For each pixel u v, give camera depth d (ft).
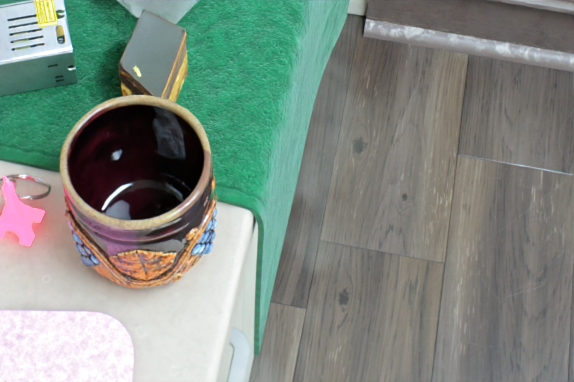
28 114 2.623
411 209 5.784
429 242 5.681
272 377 5.263
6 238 2.458
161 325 2.355
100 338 2.320
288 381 5.254
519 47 6.308
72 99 2.650
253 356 4.912
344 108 6.123
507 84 6.240
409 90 6.200
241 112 2.636
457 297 5.515
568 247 5.684
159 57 2.545
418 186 5.861
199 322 2.361
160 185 2.502
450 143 6.014
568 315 5.476
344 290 5.521
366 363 5.314
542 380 5.287
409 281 5.557
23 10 2.637
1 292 2.386
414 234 5.704
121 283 2.350
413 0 6.196
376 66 6.286
